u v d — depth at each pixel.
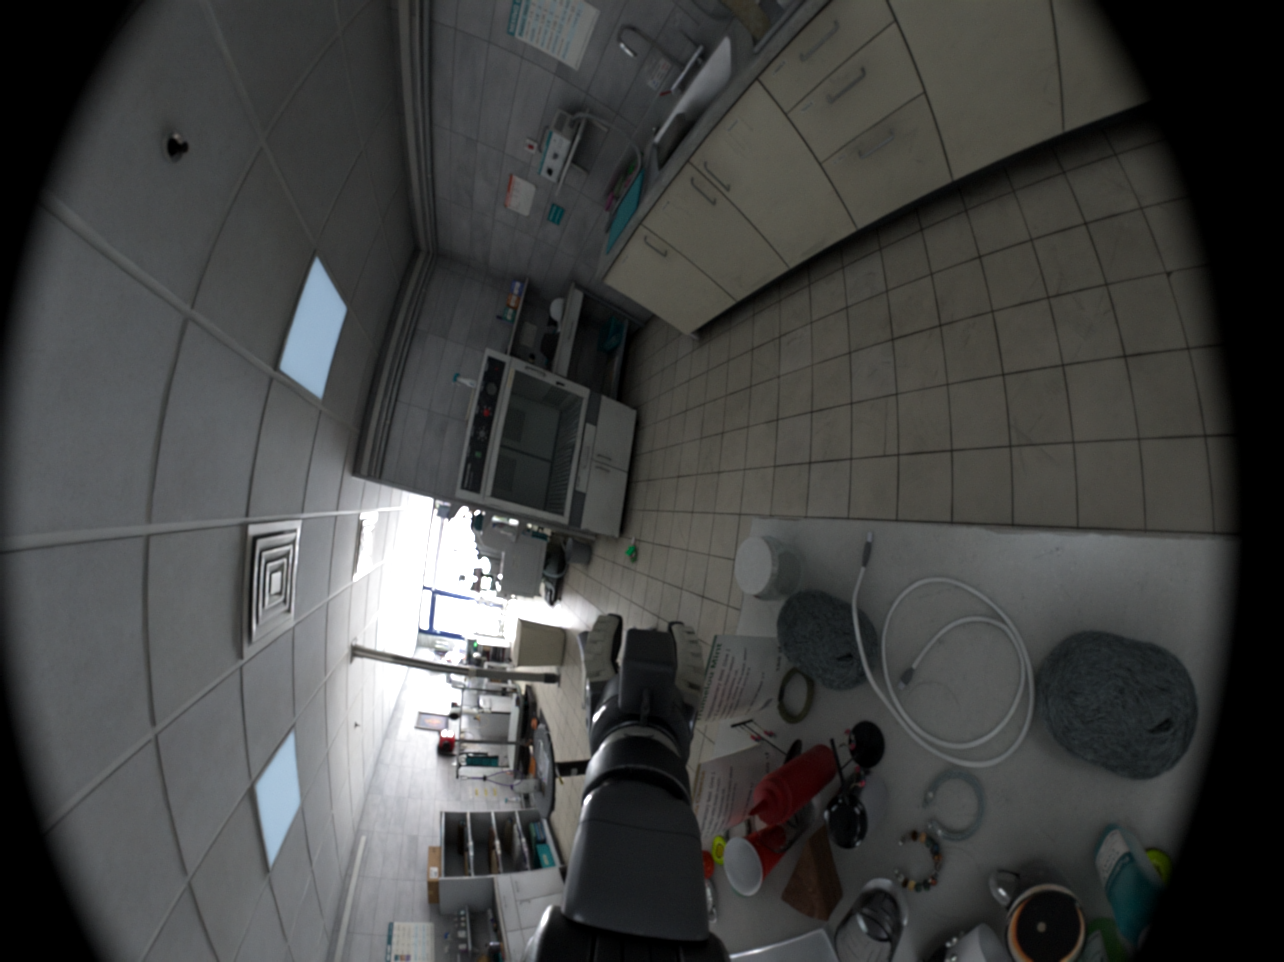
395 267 2.070
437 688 6.007
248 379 0.777
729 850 0.381
